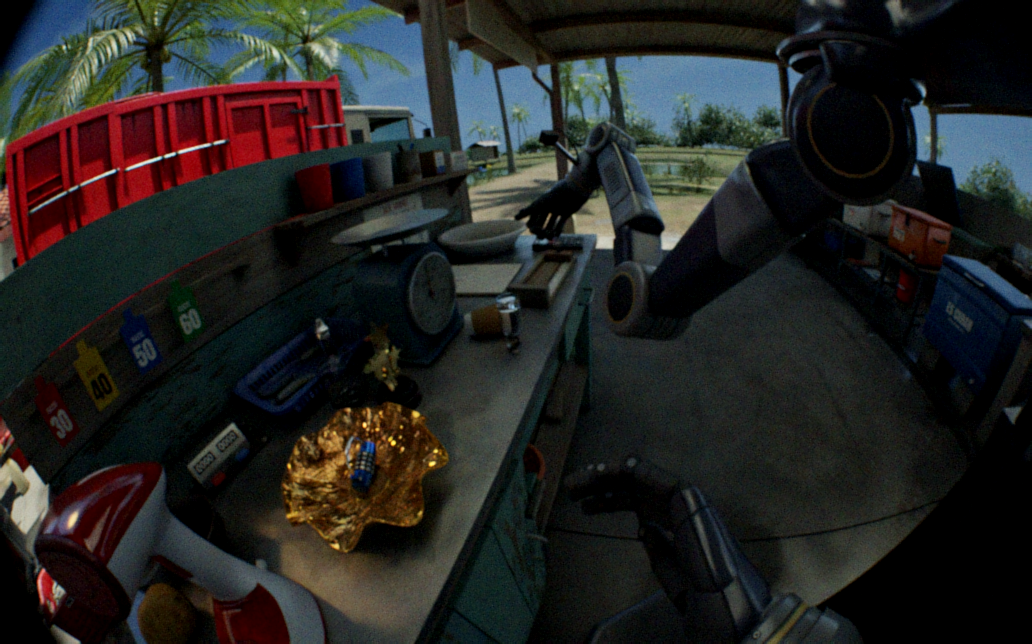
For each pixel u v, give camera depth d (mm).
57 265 136
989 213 988
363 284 569
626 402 1568
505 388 526
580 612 726
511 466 483
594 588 795
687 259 300
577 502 1112
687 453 1223
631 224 422
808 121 150
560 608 747
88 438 171
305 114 2571
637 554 879
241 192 504
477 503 339
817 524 739
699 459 1181
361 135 3523
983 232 1140
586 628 673
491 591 381
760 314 2092
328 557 263
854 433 1008
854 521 666
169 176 1420
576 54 3143
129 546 52
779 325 1926
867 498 713
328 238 759
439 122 1311
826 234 2711
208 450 337
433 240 1231
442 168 1101
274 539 269
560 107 3428
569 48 3124
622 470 182
